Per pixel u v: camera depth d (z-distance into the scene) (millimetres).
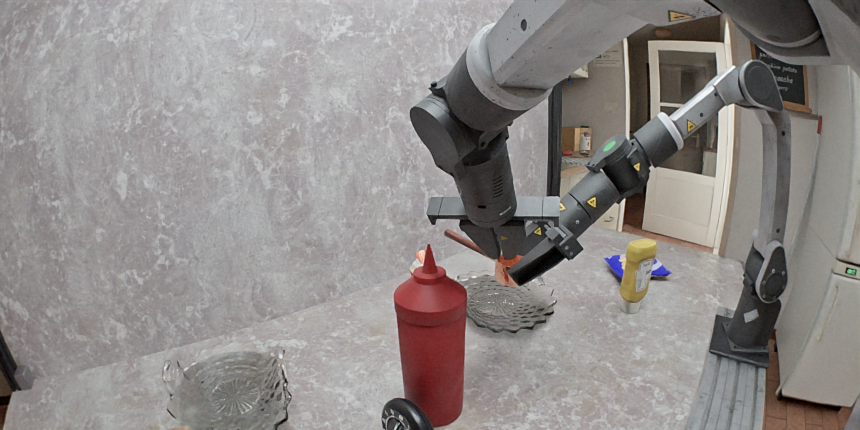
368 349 541
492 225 355
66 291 298
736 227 1380
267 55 520
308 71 582
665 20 101
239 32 473
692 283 659
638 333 521
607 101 2327
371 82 679
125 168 379
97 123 325
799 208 1026
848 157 495
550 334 562
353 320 628
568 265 838
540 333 568
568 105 2586
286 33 533
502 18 157
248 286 569
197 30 418
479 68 183
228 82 483
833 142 641
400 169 770
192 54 424
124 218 387
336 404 409
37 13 157
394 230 788
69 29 232
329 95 622
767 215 314
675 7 86
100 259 355
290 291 632
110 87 330
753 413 226
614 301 643
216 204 509
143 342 417
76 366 296
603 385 414
